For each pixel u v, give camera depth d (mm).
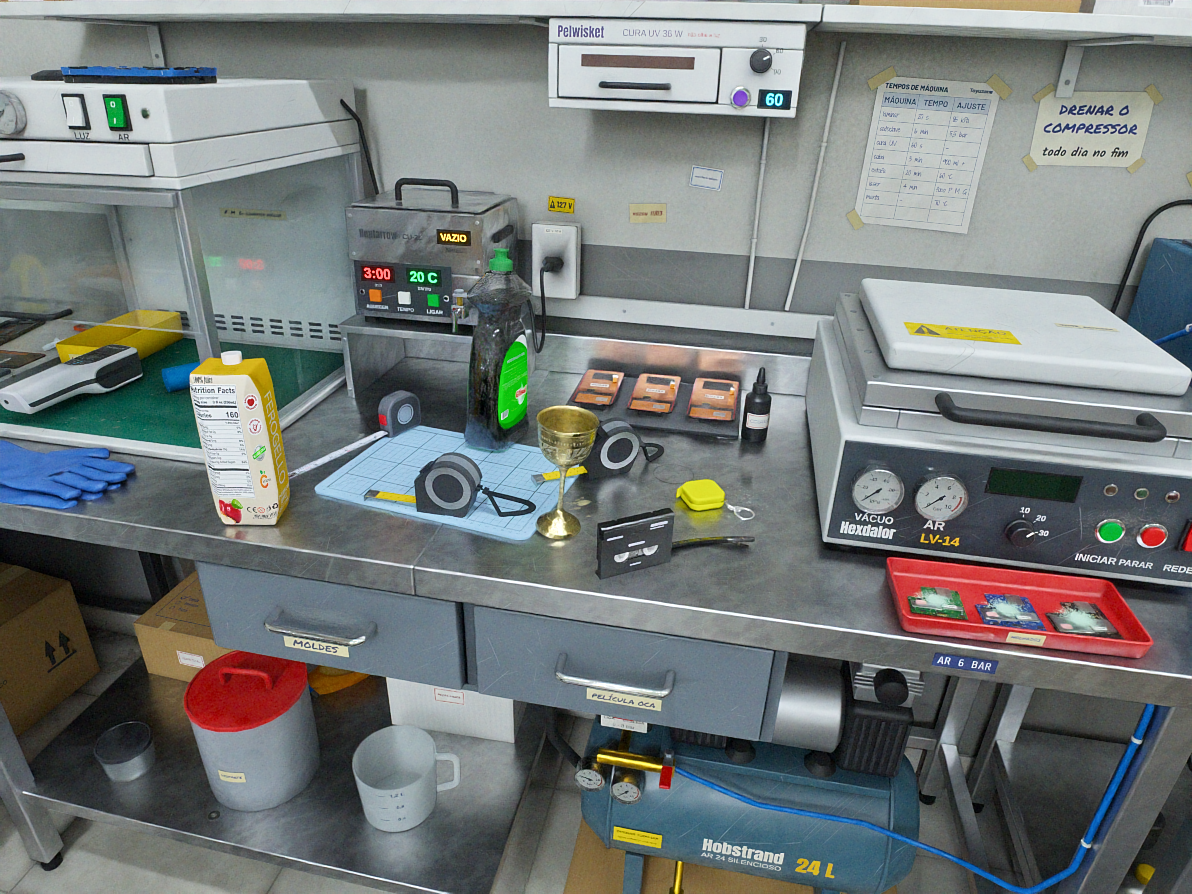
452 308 1122
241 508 884
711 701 840
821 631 767
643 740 1207
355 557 851
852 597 808
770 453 1105
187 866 1398
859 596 810
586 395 1218
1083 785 1360
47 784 1304
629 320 1326
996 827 1516
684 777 1172
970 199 1145
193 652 1490
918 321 909
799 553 879
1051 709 1506
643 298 1316
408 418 1123
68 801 1276
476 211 1090
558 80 971
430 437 1115
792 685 1126
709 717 851
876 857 1114
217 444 845
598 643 837
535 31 1169
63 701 1747
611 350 1334
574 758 1185
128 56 1312
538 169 1258
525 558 857
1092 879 878
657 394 1229
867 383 819
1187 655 735
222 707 1223
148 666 1544
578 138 1225
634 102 959
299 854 1208
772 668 825
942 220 1165
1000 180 1129
